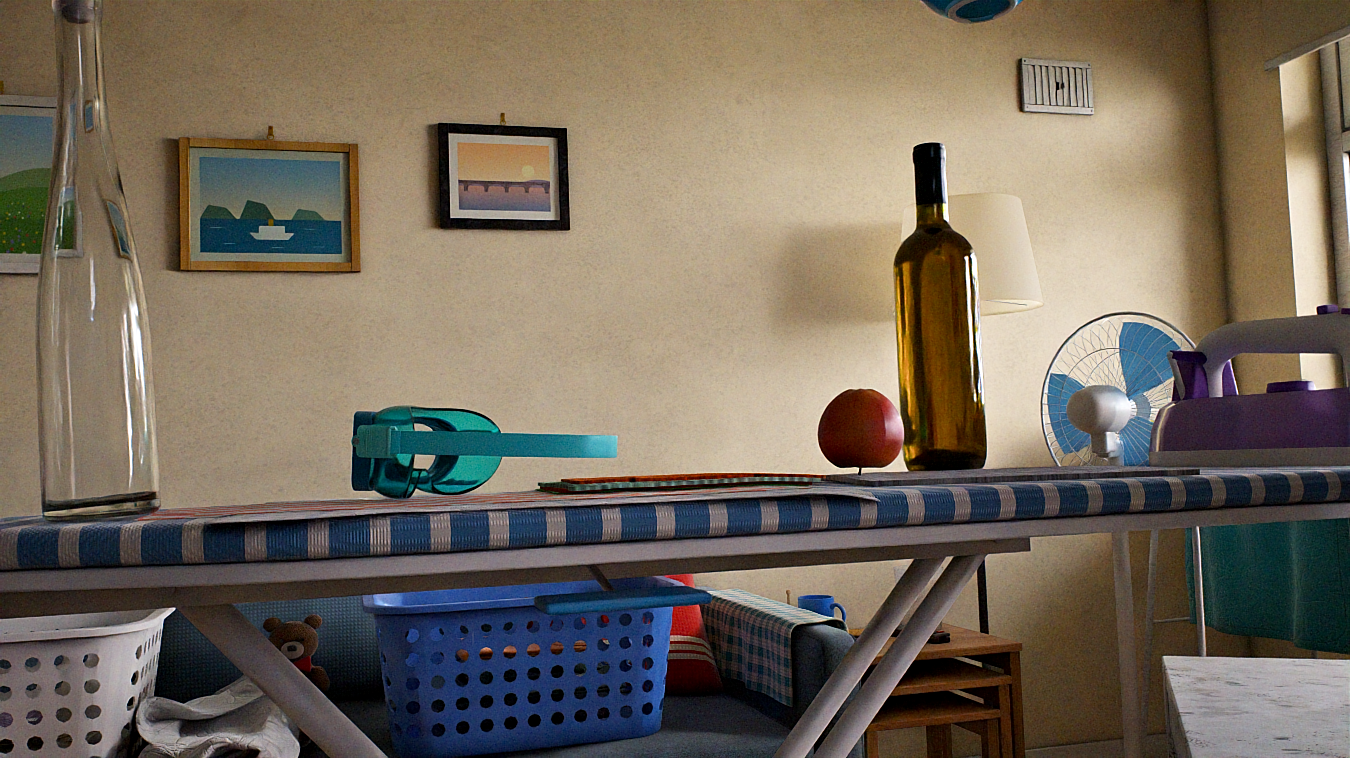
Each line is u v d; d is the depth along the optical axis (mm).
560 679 1989
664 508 676
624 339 2966
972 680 2450
